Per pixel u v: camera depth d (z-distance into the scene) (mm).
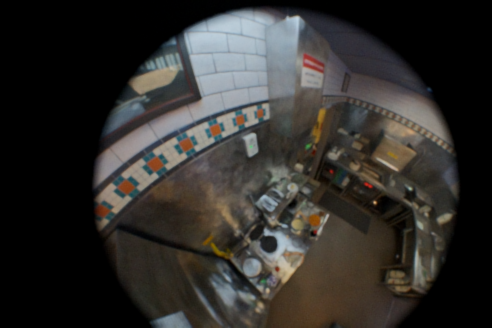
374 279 1403
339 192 2804
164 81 174
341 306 1222
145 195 290
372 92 1326
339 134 2302
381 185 1842
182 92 236
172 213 430
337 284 1480
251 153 649
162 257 344
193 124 336
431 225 1098
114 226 199
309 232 1250
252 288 931
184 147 355
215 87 312
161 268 293
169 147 306
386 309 979
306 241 1267
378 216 2262
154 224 361
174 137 304
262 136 687
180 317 186
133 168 224
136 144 205
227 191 697
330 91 1076
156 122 228
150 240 359
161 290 215
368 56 501
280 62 346
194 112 313
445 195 982
